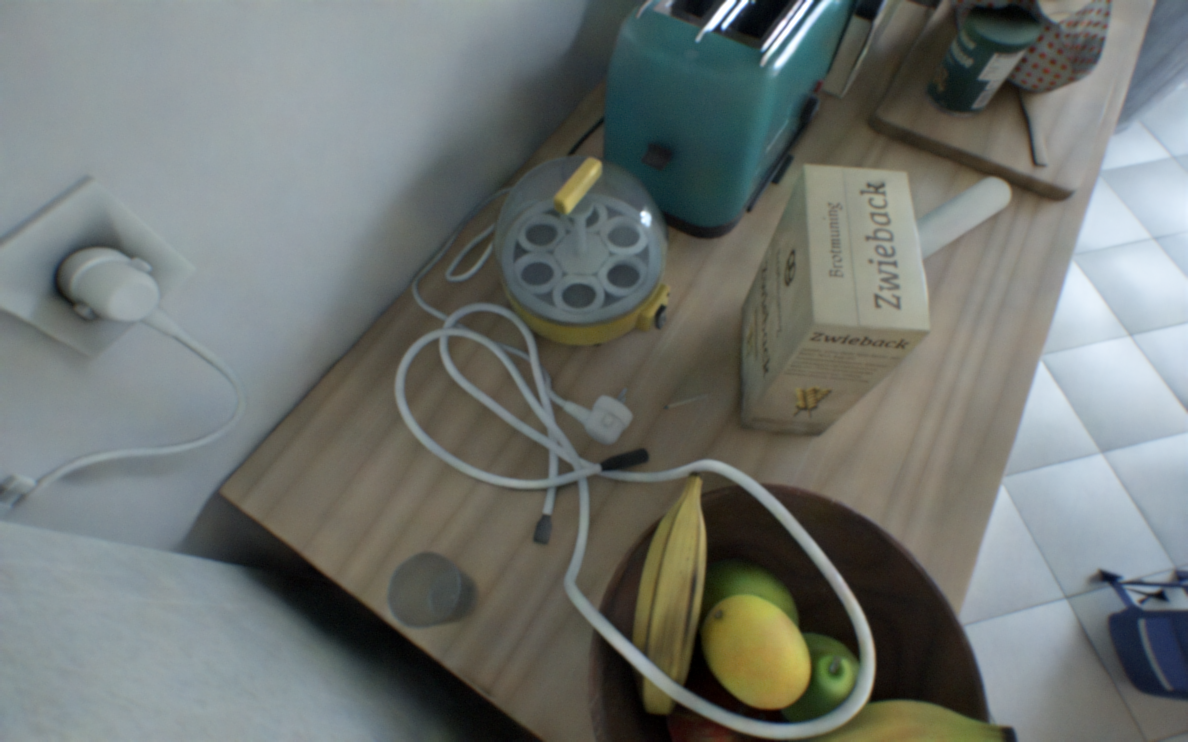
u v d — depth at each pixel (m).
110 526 0.409
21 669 0.201
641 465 0.489
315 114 0.389
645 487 0.480
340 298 0.501
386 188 0.483
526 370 0.530
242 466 0.490
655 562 0.332
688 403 0.514
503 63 0.536
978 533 0.463
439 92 0.482
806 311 0.346
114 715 0.210
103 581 0.301
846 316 0.332
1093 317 1.604
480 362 0.534
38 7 0.245
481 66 0.512
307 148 0.397
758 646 0.306
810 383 0.404
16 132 0.259
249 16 0.321
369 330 0.550
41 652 0.216
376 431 0.503
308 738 0.285
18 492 0.332
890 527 0.465
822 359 0.370
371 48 0.402
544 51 0.584
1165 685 1.102
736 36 0.455
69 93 0.269
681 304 0.562
